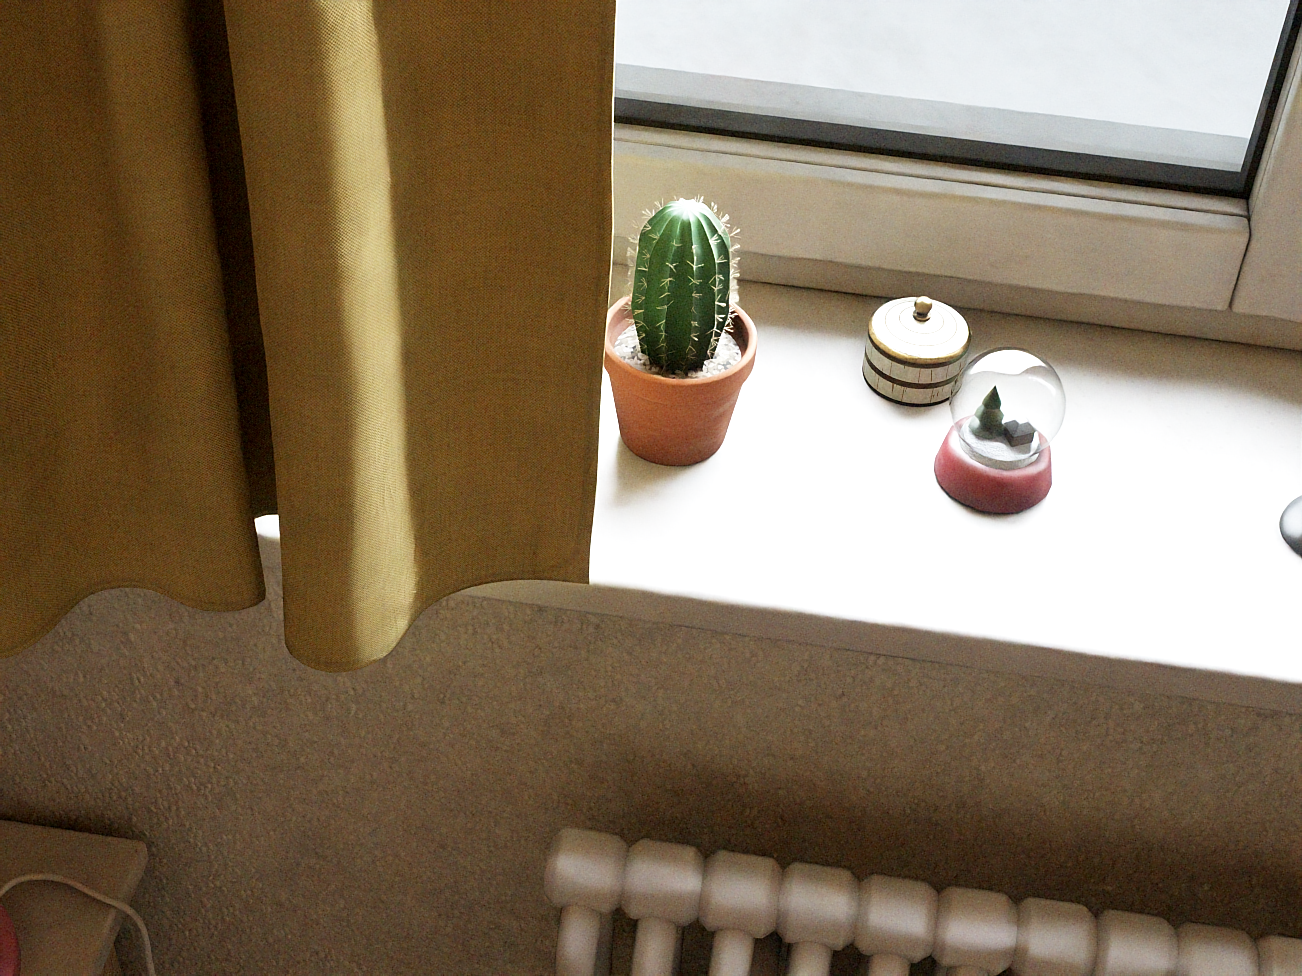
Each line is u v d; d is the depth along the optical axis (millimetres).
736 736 1193
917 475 1151
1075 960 1125
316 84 753
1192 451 1176
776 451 1161
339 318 831
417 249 872
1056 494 1144
